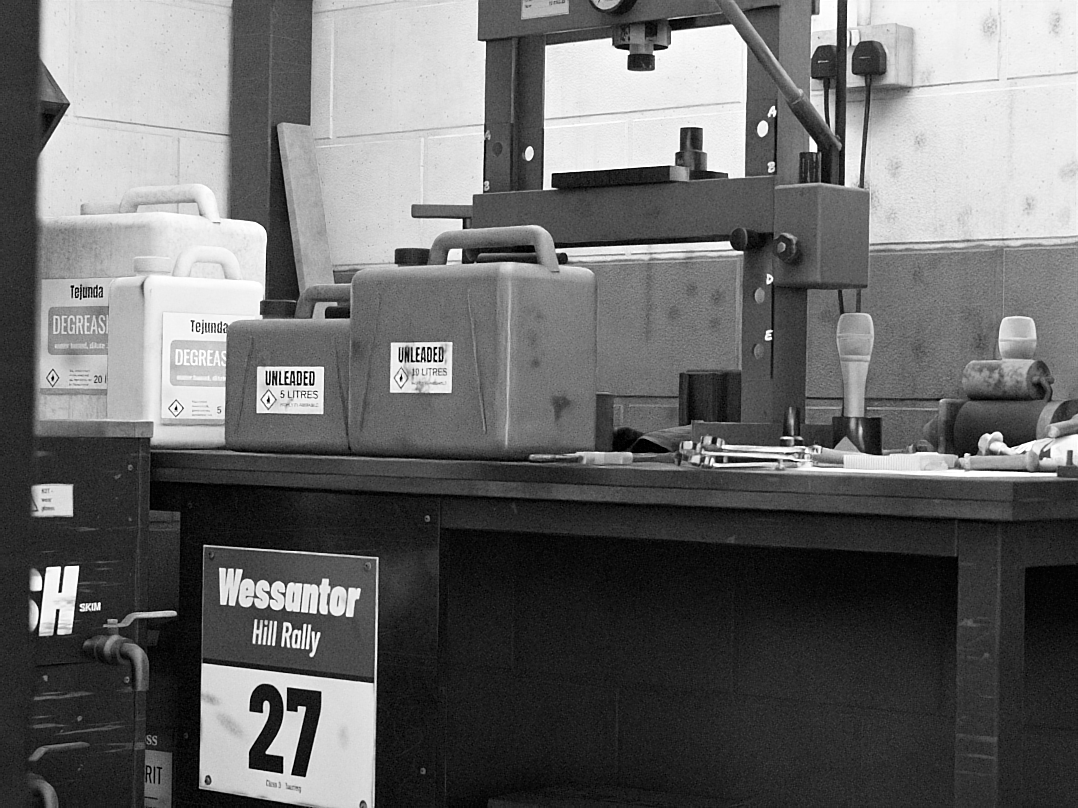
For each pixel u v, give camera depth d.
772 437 3.108
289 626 3.124
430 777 2.963
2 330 0.980
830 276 3.062
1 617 0.981
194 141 4.327
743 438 3.064
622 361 3.949
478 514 2.923
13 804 0.986
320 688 3.086
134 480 3.187
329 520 3.083
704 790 3.830
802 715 3.711
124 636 3.177
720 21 3.271
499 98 3.433
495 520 2.905
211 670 3.220
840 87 3.130
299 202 4.269
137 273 3.414
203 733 3.229
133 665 3.062
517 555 4.096
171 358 3.371
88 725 3.135
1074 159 3.423
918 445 3.330
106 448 3.153
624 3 3.246
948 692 3.544
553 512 2.846
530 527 2.869
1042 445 2.799
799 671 3.716
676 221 3.206
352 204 4.360
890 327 3.618
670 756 3.874
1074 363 3.419
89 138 4.156
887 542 2.546
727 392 3.660
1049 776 3.436
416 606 2.982
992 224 3.507
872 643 3.631
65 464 3.105
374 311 3.072
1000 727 2.462
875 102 3.641
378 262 4.316
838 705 3.672
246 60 4.323
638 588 3.922
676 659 3.870
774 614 3.747
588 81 4.005
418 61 4.259
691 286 3.860
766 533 2.647
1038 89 3.462
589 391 3.005
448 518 2.955
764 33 3.136
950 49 3.558
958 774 2.487
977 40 3.528
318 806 3.085
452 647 4.186
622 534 2.778
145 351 3.359
